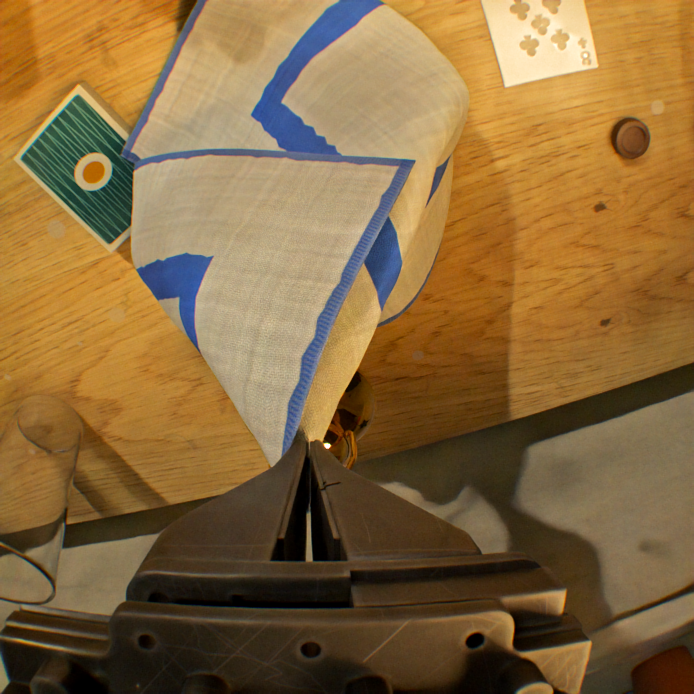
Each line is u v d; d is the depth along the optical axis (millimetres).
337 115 243
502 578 74
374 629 62
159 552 78
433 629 62
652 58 281
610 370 435
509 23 270
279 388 162
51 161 288
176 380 408
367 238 186
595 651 379
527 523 543
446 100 222
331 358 175
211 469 469
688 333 417
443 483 616
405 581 74
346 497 106
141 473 468
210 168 241
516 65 286
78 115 273
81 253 339
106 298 361
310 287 179
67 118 273
